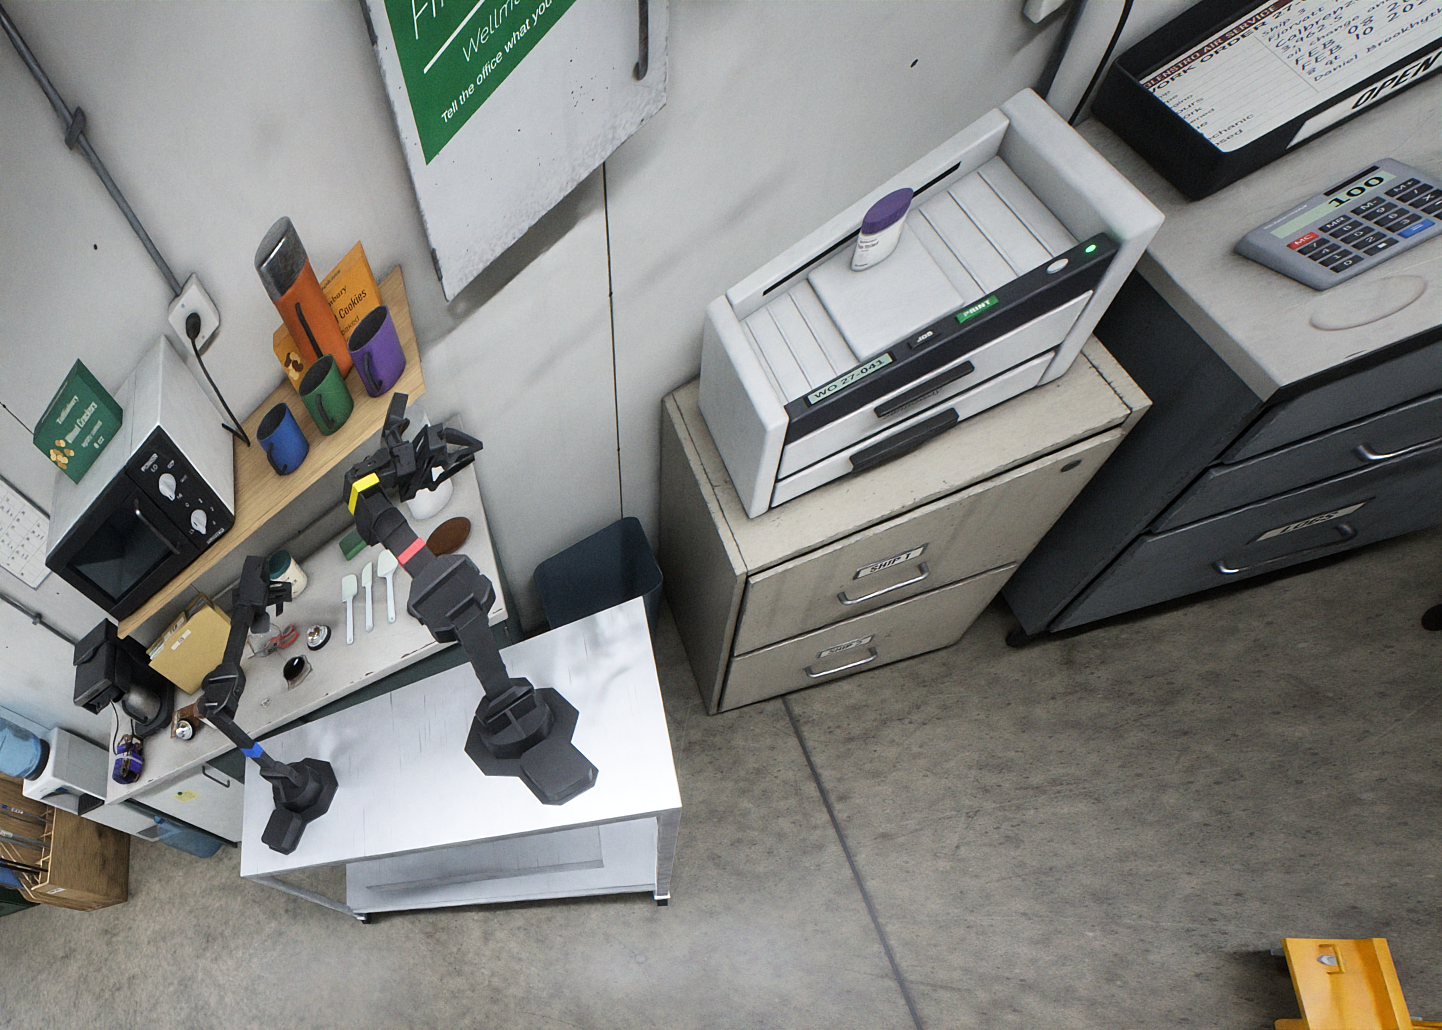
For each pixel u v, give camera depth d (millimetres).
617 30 710
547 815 985
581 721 981
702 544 1219
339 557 1539
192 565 1296
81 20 770
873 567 1022
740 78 821
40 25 774
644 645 938
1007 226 785
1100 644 1124
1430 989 843
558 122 782
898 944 1220
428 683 1224
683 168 907
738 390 966
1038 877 1113
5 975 4392
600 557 1559
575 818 952
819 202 946
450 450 1334
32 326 1108
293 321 959
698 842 1508
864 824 1298
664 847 1056
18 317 1094
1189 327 754
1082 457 826
